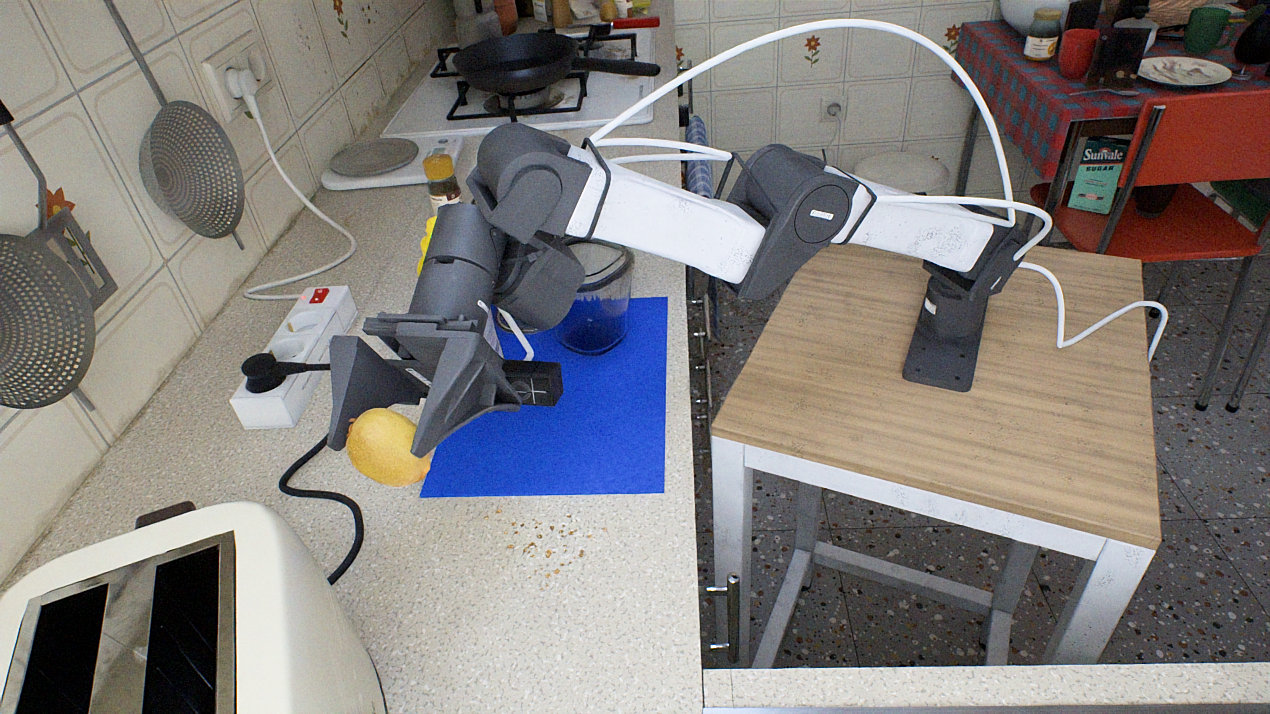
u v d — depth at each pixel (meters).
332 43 1.342
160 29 0.894
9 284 0.639
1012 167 2.449
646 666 0.547
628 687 0.536
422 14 1.827
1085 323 0.875
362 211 1.183
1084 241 1.768
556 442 0.732
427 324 0.512
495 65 1.521
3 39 0.684
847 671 0.531
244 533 0.427
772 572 1.657
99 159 0.792
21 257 0.631
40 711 0.369
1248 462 1.783
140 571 0.411
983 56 2.031
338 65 1.362
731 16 2.204
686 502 0.665
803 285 0.986
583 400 0.778
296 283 1.024
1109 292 0.918
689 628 0.568
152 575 0.408
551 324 0.635
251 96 1.028
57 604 0.402
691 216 0.631
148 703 0.355
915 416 0.779
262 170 1.100
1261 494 1.708
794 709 0.511
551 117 1.407
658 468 0.694
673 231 0.632
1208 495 1.719
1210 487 1.736
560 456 0.717
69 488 0.735
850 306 0.940
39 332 0.659
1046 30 1.954
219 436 0.788
